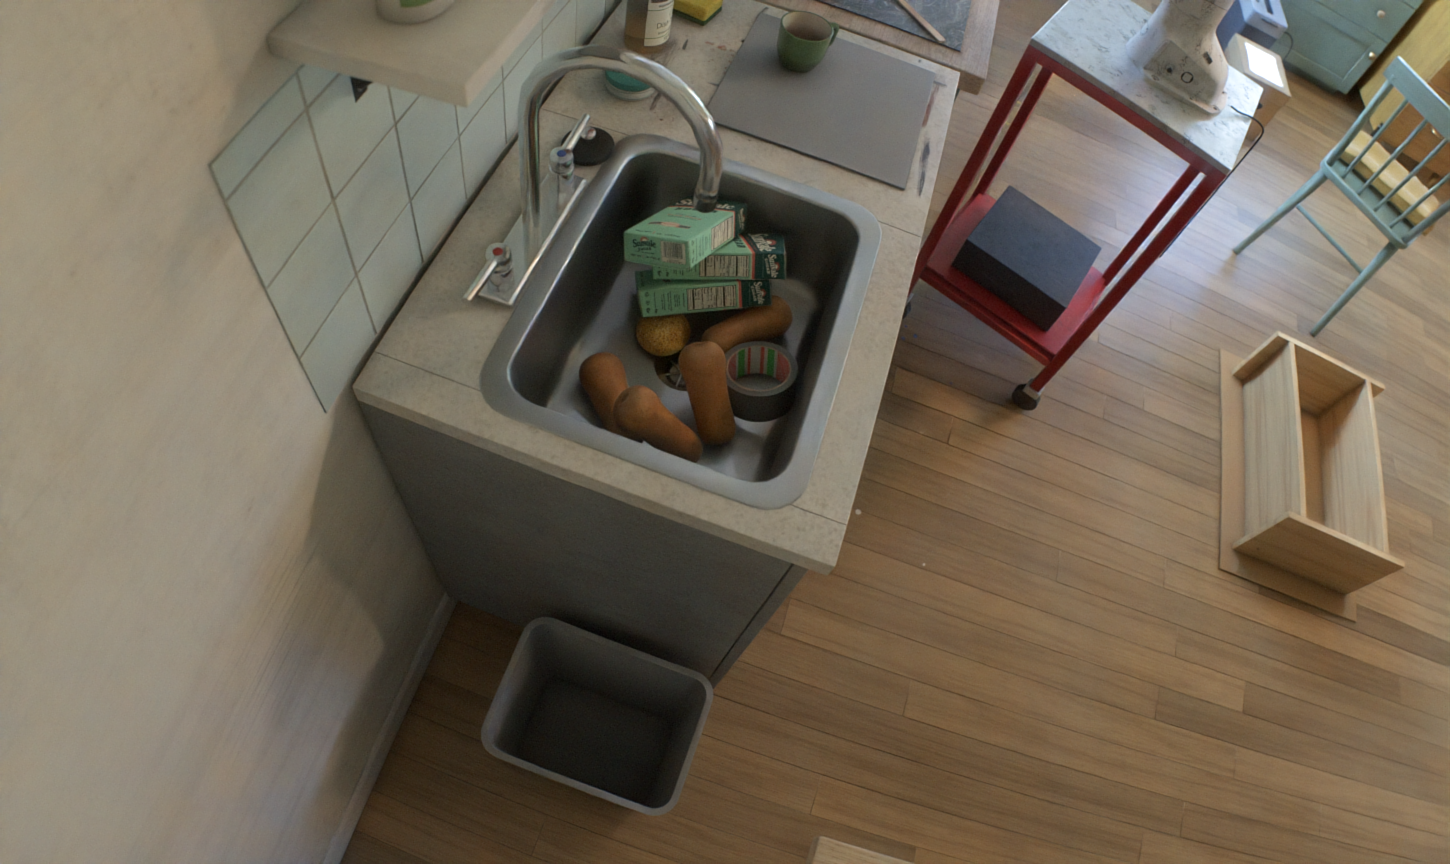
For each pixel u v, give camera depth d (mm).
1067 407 2102
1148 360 2227
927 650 1747
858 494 1898
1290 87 3168
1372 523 1855
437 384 891
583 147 1064
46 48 354
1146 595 1881
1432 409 2369
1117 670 1781
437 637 1591
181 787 762
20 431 435
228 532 732
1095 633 1817
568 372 1102
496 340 926
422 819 1449
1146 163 2658
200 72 483
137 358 529
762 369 1134
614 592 1176
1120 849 1588
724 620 1124
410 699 1537
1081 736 1698
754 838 1522
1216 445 2126
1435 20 2616
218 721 812
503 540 1144
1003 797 1617
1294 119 3037
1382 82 2952
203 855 847
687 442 1025
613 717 1591
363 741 1351
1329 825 1656
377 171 770
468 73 532
